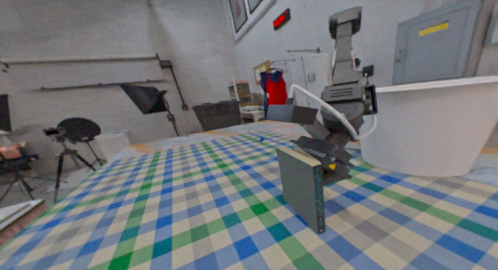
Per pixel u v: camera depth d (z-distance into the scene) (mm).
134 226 338
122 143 2784
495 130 974
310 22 1835
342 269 209
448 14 908
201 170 581
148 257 262
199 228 310
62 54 2886
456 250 214
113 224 353
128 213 385
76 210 427
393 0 1179
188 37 3513
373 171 429
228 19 3535
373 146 431
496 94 283
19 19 2609
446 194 315
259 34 2774
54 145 3166
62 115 3095
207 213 349
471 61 909
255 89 3579
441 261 204
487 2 816
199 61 3711
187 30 3473
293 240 259
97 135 2907
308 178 236
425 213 278
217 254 252
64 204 466
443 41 955
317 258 227
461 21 878
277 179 452
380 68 1387
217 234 290
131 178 590
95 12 2901
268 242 261
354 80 312
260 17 2599
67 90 3031
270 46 2616
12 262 287
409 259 211
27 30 2669
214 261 242
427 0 1041
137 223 346
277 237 268
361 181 392
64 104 3065
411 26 1051
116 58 3083
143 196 454
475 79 390
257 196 386
